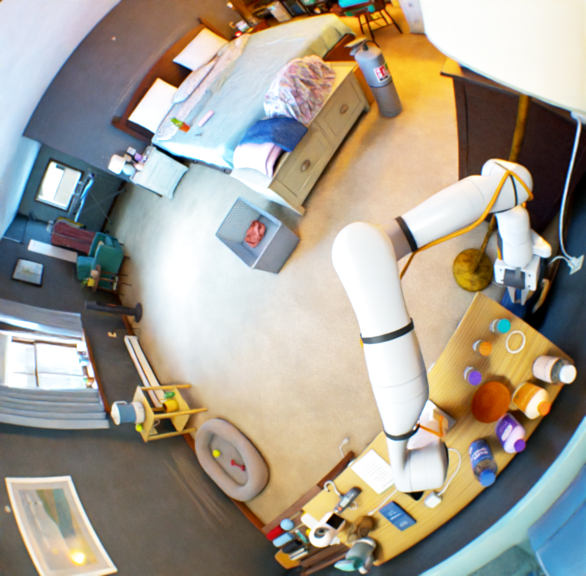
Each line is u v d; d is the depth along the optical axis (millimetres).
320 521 661
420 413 345
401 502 595
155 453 1740
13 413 869
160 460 1704
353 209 1727
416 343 348
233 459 1807
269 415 1781
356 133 1820
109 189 4685
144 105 2283
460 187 323
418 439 460
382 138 1691
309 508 745
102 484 1125
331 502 712
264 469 1627
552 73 84
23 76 568
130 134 2463
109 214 4988
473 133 714
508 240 368
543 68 88
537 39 64
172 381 2460
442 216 340
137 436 1777
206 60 2341
